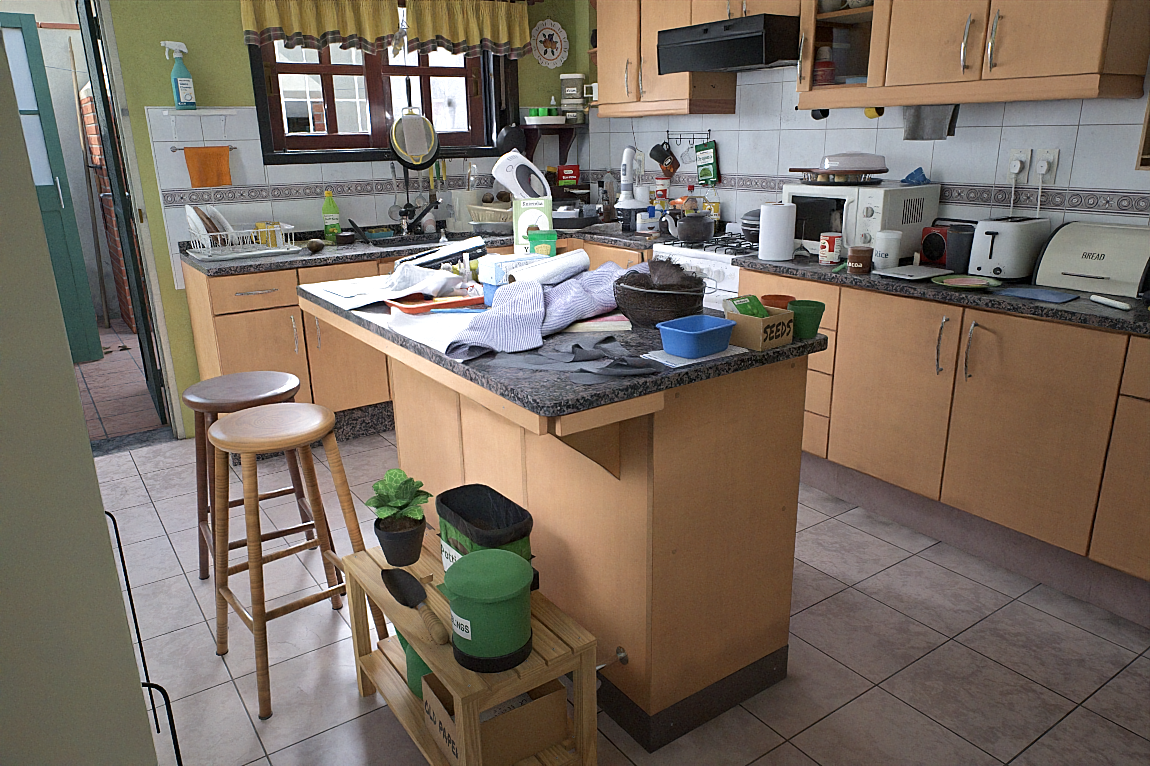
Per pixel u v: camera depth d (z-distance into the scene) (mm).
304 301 2482
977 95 2575
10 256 399
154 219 3506
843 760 1798
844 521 2883
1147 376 2074
